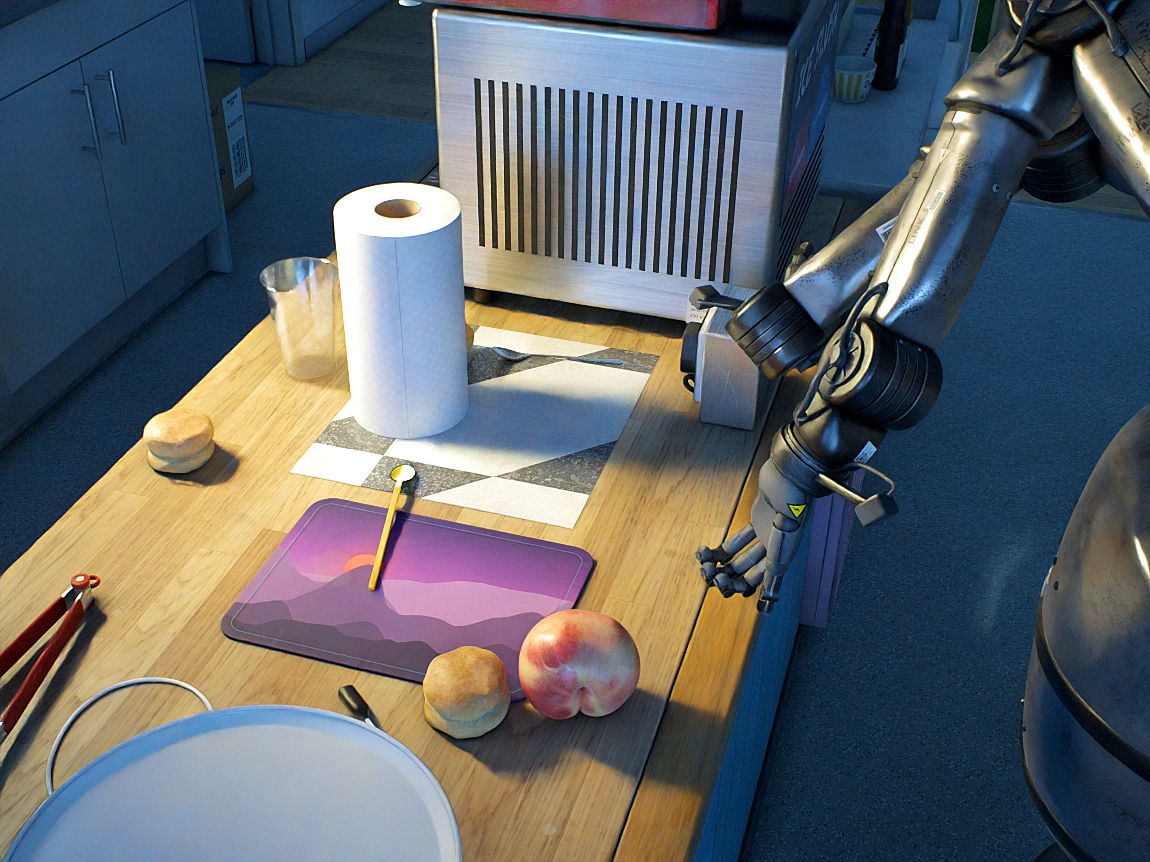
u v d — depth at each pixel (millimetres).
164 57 3196
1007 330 3462
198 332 3405
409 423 1403
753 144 1421
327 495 1333
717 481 1360
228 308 3509
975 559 2702
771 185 1440
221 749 917
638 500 1332
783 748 2282
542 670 1047
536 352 1562
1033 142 975
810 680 2416
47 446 2986
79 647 1152
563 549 1263
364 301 1332
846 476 1047
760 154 1424
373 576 1221
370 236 1287
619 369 1533
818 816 2164
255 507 1316
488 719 1065
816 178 1782
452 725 1062
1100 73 908
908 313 985
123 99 3072
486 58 1458
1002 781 2229
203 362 3286
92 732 1072
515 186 1530
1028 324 3489
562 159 1495
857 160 2013
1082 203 4108
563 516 1308
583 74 1435
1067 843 1105
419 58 5117
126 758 907
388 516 1288
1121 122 890
